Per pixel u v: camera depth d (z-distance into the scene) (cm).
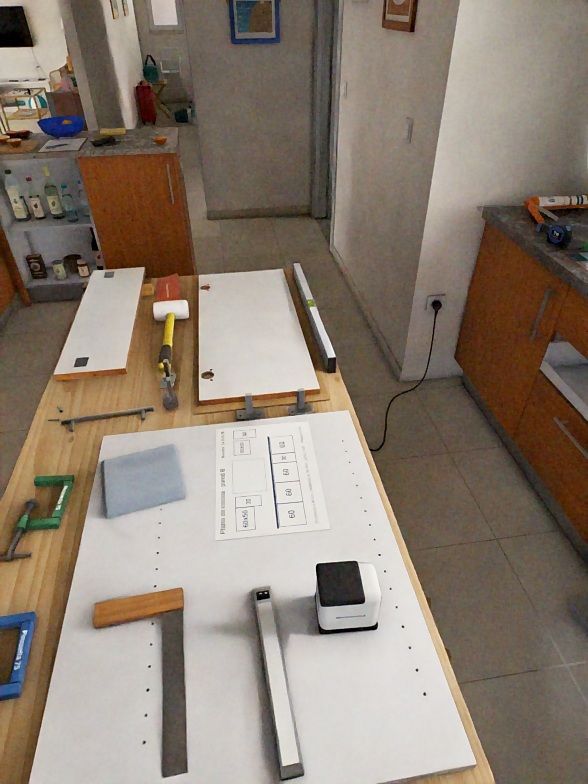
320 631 75.6
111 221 301.7
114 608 78.6
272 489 98.7
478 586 170.0
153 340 145.0
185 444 109.0
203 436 110.9
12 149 272.2
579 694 143.6
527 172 201.3
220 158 420.9
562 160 200.4
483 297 213.9
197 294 166.3
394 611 79.1
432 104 190.3
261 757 64.1
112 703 69.1
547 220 190.4
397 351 259.8
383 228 262.4
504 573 173.7
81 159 278.8
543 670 148.8
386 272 264.8
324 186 436.1
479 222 211.6
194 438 110.4
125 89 681.9
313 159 423.8
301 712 68.1
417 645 74.9
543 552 180.1
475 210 208.0
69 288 329.7
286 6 364.5
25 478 103.8
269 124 410.5
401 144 225.7
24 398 252.0
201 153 416.3
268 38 373.1
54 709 68.6
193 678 71.6
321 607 72.2
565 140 195.7
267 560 86.4
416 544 183.2
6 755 65.9
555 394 172.2
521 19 168.4
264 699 69.4
